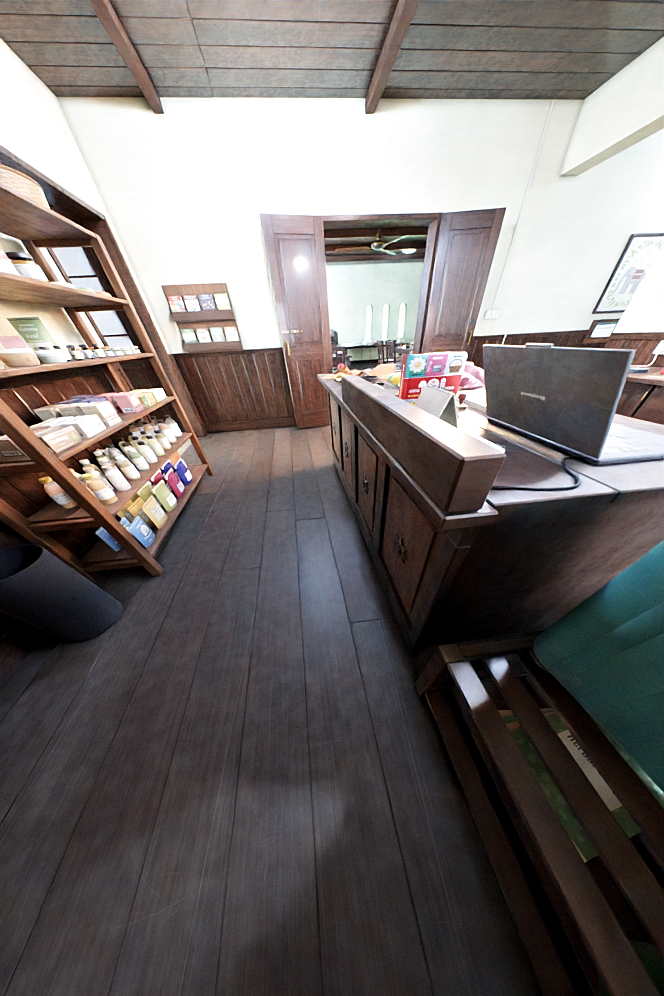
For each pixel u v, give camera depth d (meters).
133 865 0.564
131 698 0.832
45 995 0.455
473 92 1.742
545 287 2.587
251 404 3.033
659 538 0.557
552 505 0.405
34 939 0.498
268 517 1.636
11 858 0.579
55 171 1.507
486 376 0.637
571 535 0.507
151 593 1.179
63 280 1.432
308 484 1.976
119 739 0.746
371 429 0.682
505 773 0.410
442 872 0.539
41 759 0.717
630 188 2.181
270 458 2.439
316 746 0.713
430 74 1.602
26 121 1.368
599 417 0.424
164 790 0.656
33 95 1.442
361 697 0.804
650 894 0.318
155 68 1.479
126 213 1.961
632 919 0.444
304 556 1.331
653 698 0.331
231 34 1.335
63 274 1.427
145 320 2.293
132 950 0.484
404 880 0.533
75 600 0.912
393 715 0.763
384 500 0.888
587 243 2.393
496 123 1.875
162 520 1.408
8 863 0.574
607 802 0.546
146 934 0.497
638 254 2.484
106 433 1.067
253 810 0.622
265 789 0.650
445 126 1.858
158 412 2.855
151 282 2.234
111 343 2.398
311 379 2.812
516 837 0.571
